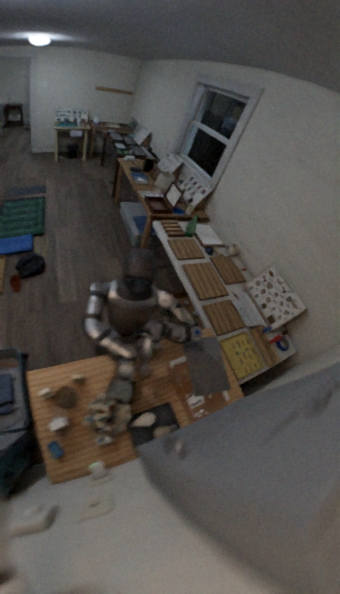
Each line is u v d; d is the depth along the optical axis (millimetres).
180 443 229
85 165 3552
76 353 1657
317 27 271
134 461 642
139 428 746
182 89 1932
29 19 609
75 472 583
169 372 915
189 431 390
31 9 453
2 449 682
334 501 56
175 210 1954
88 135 3666
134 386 793
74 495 393
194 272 1508
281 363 1609
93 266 2214
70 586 91
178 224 1781
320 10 188
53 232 2317
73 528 219
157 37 1032
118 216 2843
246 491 94
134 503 288
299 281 1359
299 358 1441
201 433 324
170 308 838
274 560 58
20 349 1504
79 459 615
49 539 184
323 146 930
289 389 334
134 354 641
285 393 320
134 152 2712
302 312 1375
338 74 497
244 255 1805
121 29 935
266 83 1060
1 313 1597
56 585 90
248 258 1769
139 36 1084
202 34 749
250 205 1612
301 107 935
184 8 460
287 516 57
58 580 98
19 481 648
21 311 1679
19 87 3527
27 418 806
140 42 1299
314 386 253
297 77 835
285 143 1153
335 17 183
